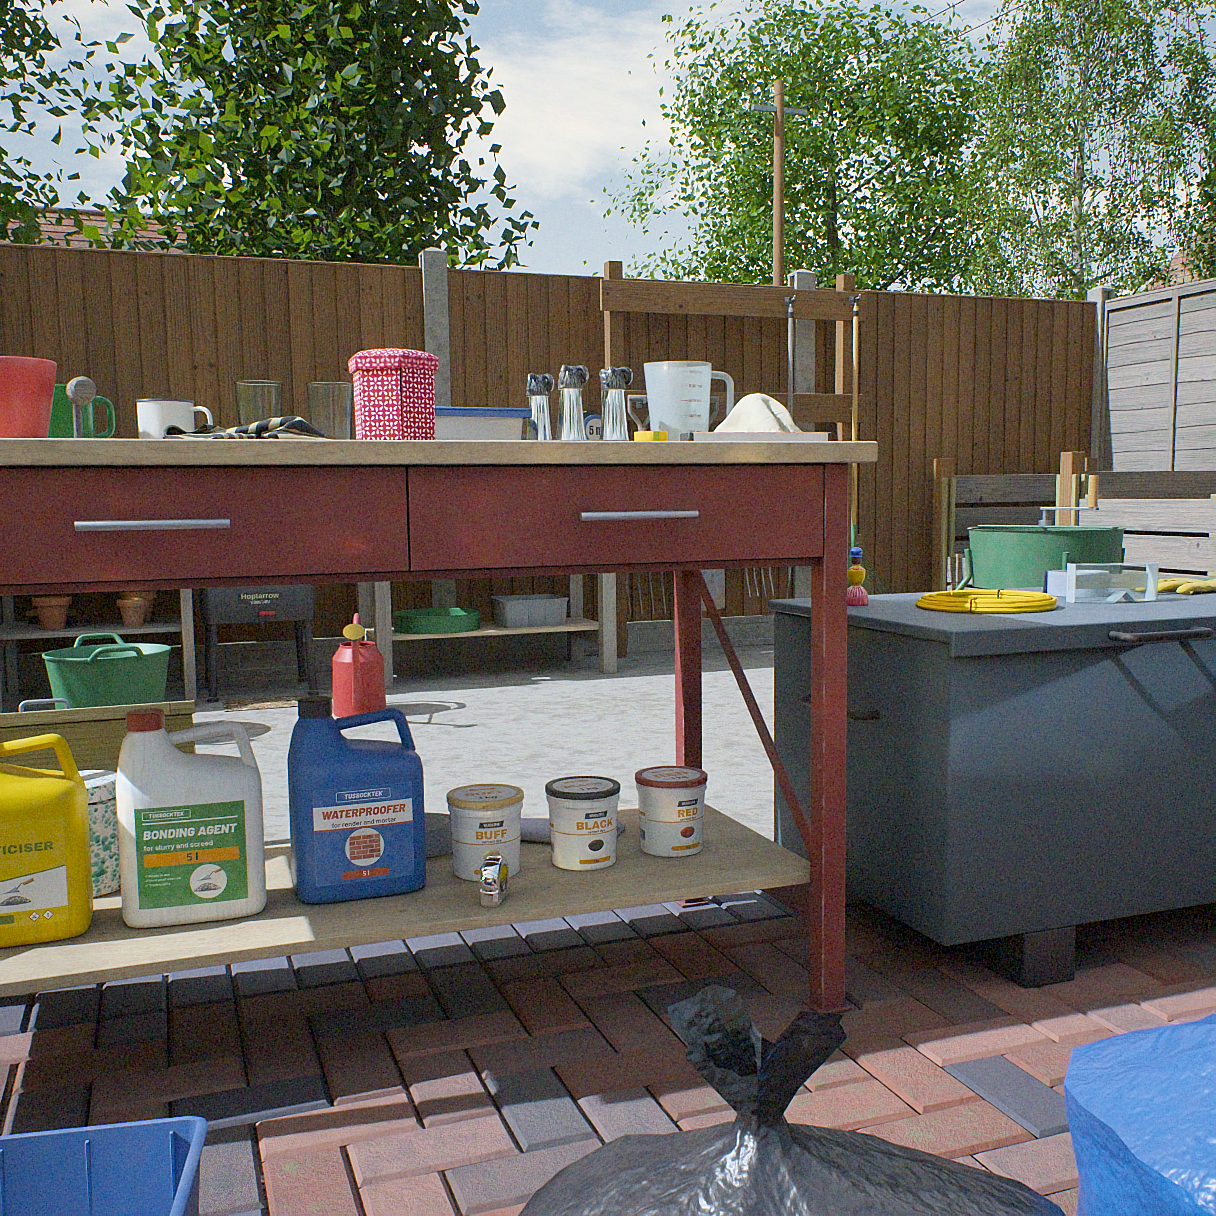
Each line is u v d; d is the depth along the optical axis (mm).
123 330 5070
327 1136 1524
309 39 7418
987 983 1970
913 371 6409
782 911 2309
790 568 6037
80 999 1949
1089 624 1884
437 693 4858
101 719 2044
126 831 1645
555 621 5353
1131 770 1973
